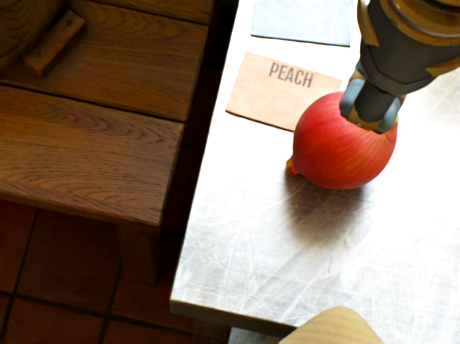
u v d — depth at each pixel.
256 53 0.787
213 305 0.719
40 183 1.209
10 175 1.210
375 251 0.738
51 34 1.246
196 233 0.737
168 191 1.215
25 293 1.630
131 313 1.627
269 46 0.792
